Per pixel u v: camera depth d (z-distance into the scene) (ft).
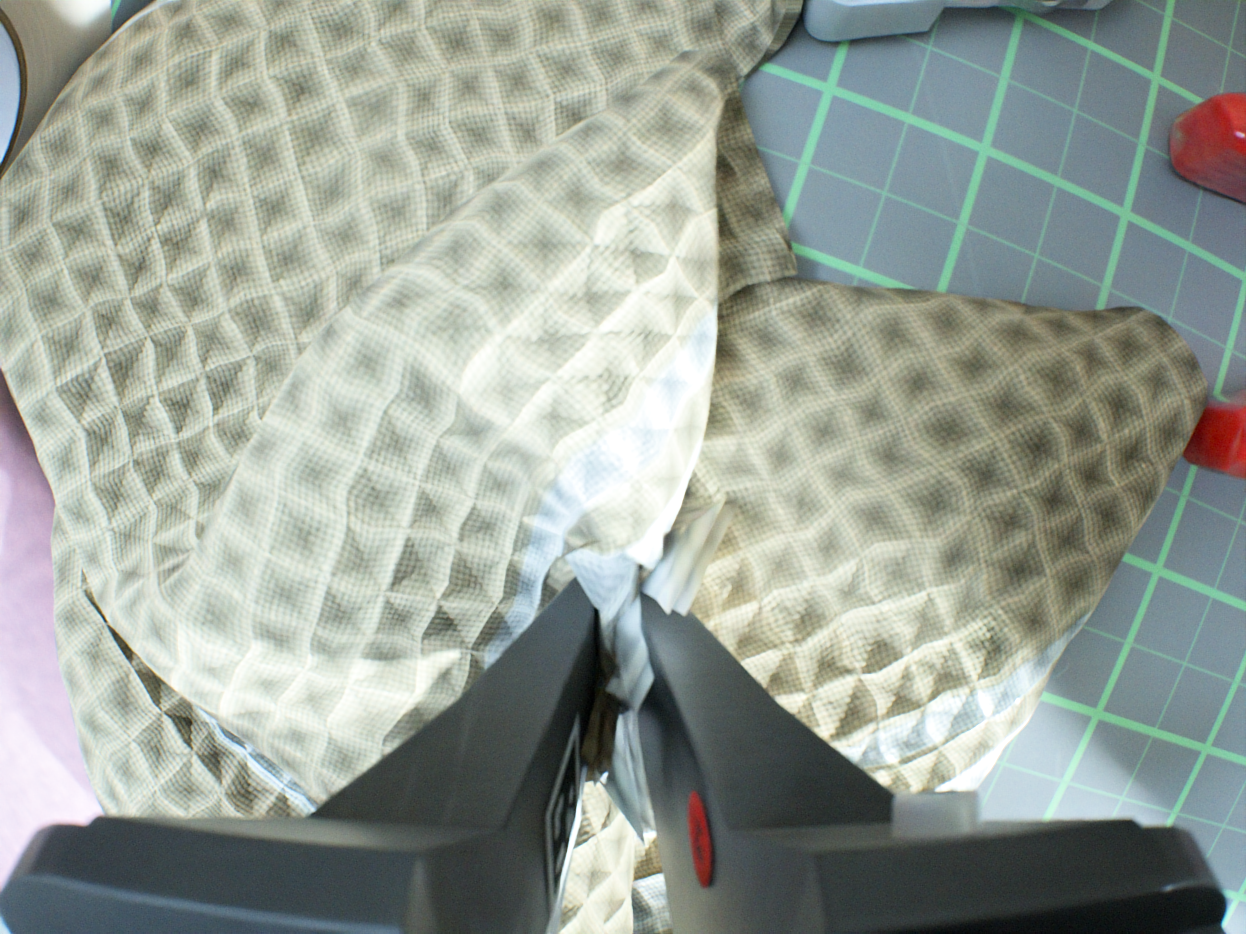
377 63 0.399
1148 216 0.419
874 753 0.416
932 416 0.387
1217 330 0.421
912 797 0.181
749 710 0.289
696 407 0.367
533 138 0.415
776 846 0.187
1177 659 0.439
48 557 0.439
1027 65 0.418
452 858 0.185
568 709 0.316
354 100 0.400
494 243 0.342
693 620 0.353
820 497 0.404
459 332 0.336
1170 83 0.410
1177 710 0.442
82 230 0.373
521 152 0.414
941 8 0.376
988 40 0.419
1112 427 0.372
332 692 0.377
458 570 0.383
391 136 0.405
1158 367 0.371
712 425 0.414
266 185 0.401
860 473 0.398
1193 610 0.436
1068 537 0.385
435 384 0.343
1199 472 0.429
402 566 0.370
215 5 0.382
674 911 0.319
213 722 0.438
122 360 0.391
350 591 0.364
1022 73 0.419
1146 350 0.375
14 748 0.465
